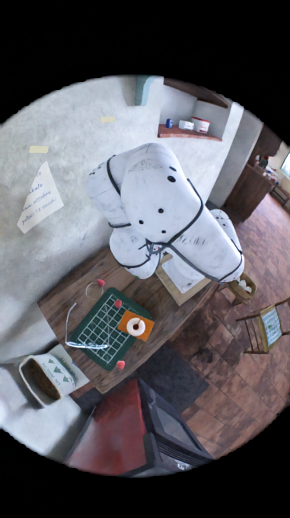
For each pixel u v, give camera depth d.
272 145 0.583
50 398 0.579
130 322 0.420
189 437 0.370
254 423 0.604
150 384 0.967
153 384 0.967
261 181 1.097
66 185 0.267
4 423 0.197
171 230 0.130
